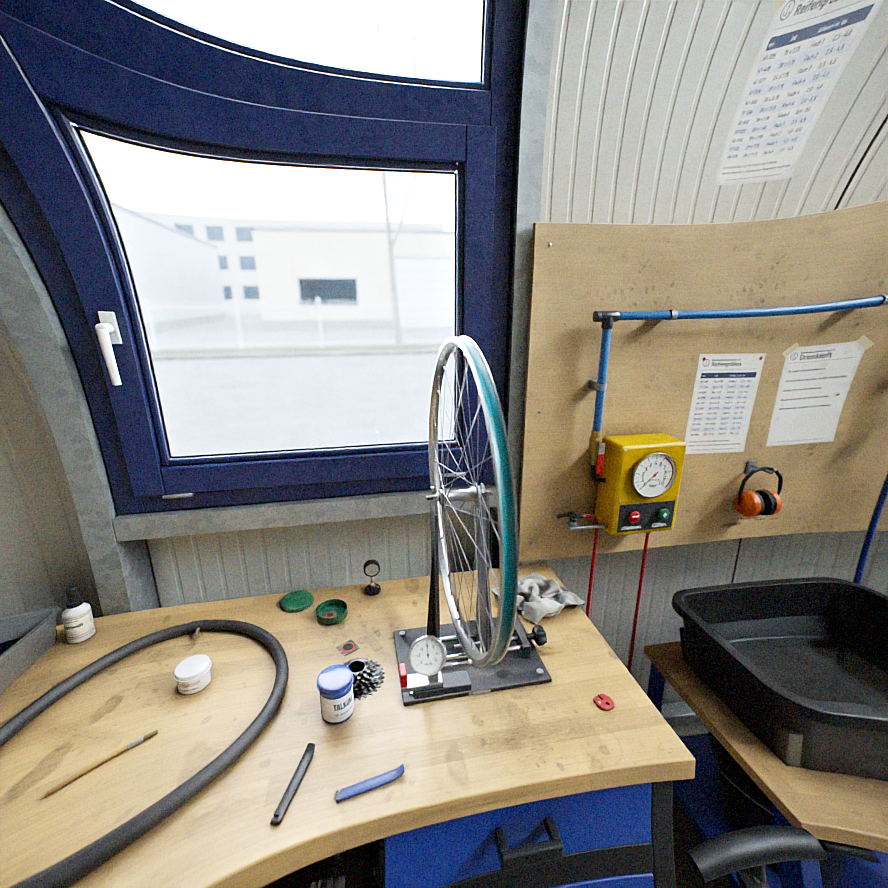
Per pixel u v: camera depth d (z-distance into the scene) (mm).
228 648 1123
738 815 1471
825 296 1354
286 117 1020
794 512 1578
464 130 1089
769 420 1450
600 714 941
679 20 1243
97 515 1184
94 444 1146
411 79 1064
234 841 759
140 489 1191
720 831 1493
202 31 992
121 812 822
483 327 1233
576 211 1318
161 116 990
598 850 916
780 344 1376
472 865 864
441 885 860
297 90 1026
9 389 1199
